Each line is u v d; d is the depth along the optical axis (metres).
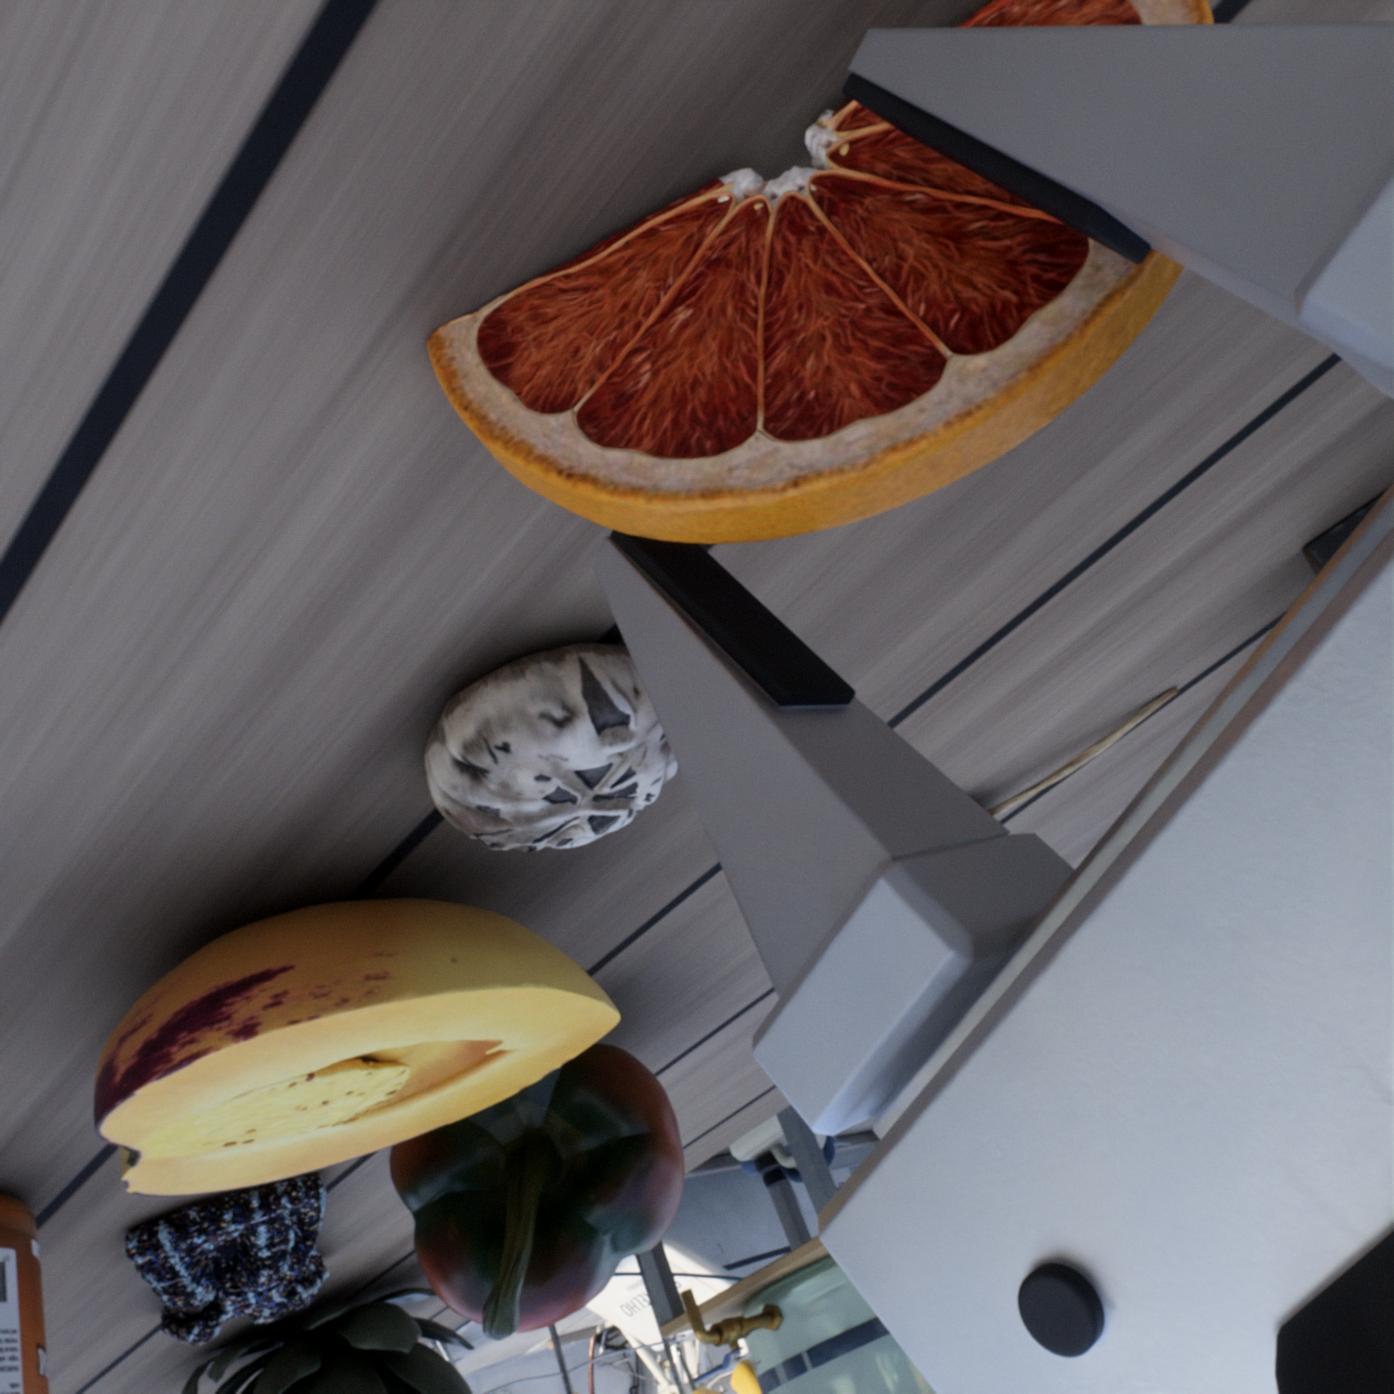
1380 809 0.073
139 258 0.126
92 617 0.162
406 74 0.121
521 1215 0.283
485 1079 0.255
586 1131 0.310
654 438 0.127
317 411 0.149
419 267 0.139
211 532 0.158
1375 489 0.271
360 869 0.239
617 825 0.217
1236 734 0.079
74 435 0.139
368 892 0.248
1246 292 0.100
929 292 0.122
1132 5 0.129
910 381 0.118
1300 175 0.086
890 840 0.110
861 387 0.120
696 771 0.126
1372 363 0.082
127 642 0.168
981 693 0.279
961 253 0.123
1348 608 0.074
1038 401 0.116
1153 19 0.127
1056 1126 0.087
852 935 0.106
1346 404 0.237
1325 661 0.075
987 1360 0.090
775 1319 1.984
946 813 0.121
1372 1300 0.069
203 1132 0.221
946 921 0.101
